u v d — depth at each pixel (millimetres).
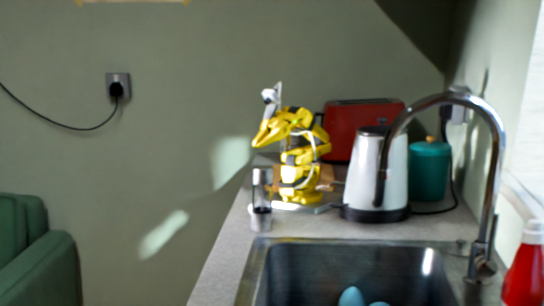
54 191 2986
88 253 3063
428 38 2512
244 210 2011
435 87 2564
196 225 2920
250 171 2449
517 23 1626
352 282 1737
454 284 1453
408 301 1724
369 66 2577
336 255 1723
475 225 1805
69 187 2966
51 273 2740
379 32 2532
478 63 1997
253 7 2577
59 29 2736
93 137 2866
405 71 2562
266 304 1650
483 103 1333
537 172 1563
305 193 2022
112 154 2876
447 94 1338
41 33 2755
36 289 2596
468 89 2103
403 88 2583
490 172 1376
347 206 1892
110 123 2831
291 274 1759
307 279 1756
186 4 2615
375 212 1845
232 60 2655
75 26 2721
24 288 2499
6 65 2827
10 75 2839
